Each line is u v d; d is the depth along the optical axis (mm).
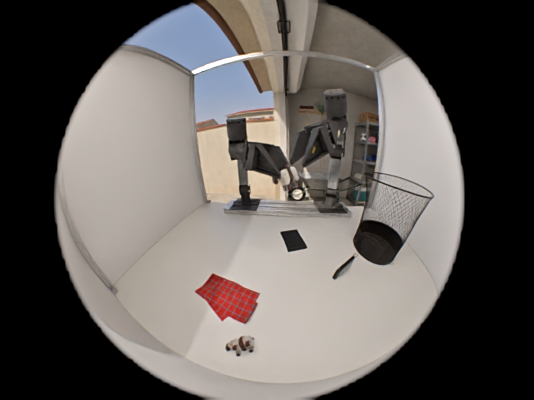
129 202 379
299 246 490
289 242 516
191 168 820
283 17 237
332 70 1149
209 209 883
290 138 2460
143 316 177
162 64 331
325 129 228
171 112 548
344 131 273
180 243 534
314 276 360
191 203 840
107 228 260
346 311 220
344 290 285
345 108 219
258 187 3076
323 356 120
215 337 190
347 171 2449
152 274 342
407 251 313
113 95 169
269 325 229
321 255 443
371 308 193
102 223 239
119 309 112
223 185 3254
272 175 278
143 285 284
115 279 238
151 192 504
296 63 894
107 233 257
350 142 2181
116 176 306
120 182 329
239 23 454
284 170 290
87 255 128
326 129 228
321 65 1097
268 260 449
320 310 247
